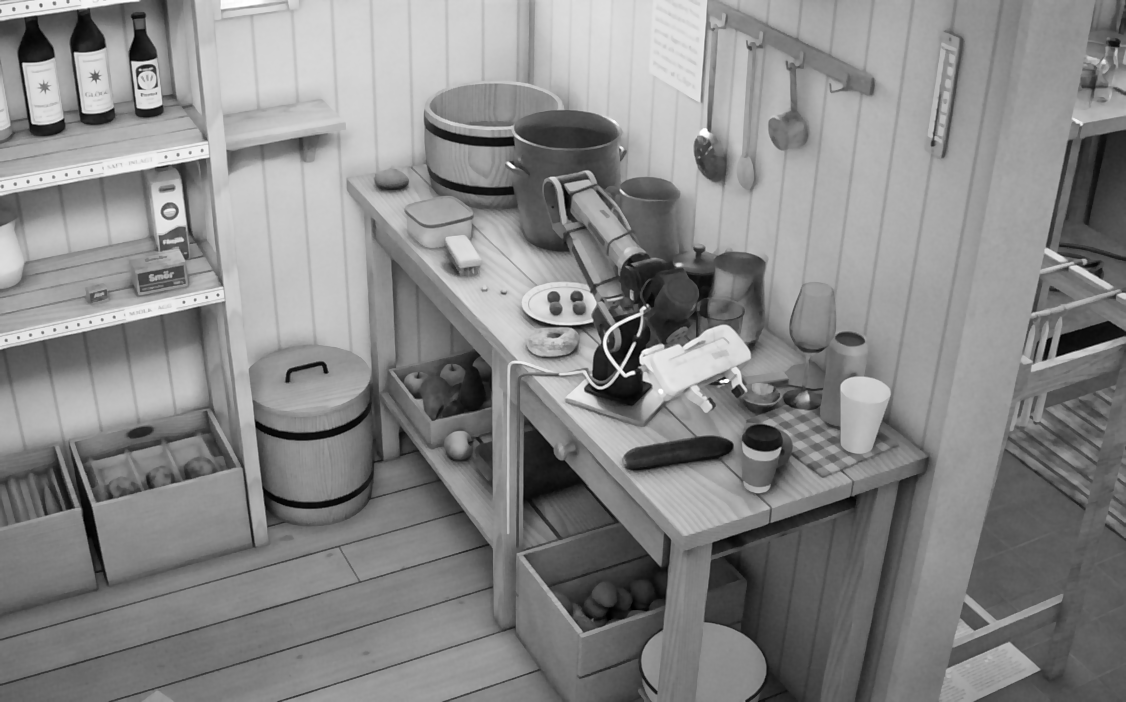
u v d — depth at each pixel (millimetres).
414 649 3039
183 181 3108
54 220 3019
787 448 2258
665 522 2181
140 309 2876
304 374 3351
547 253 2961
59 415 3256
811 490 2244
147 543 3174
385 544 3357
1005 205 2045
